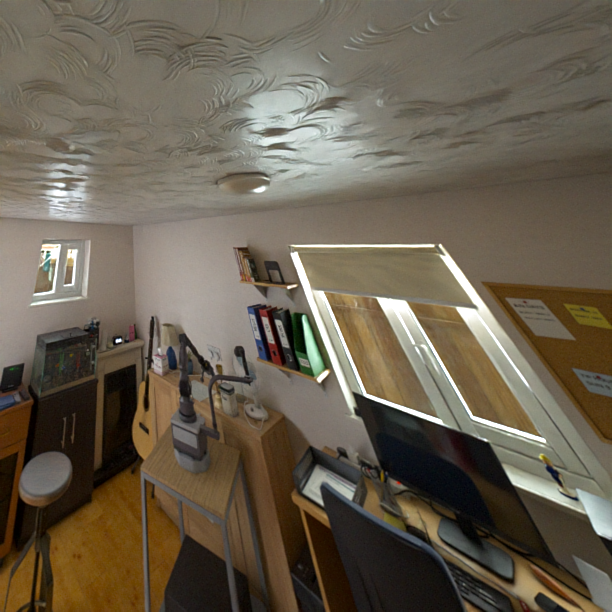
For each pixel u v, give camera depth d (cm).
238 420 159.9
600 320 98.7
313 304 177.7
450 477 104.1
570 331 102.6
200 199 167.4
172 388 201.3
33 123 65.0
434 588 80.0
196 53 41.6
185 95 53.2
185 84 49.6
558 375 101.7
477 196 132.4
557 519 94.1
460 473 102.7
